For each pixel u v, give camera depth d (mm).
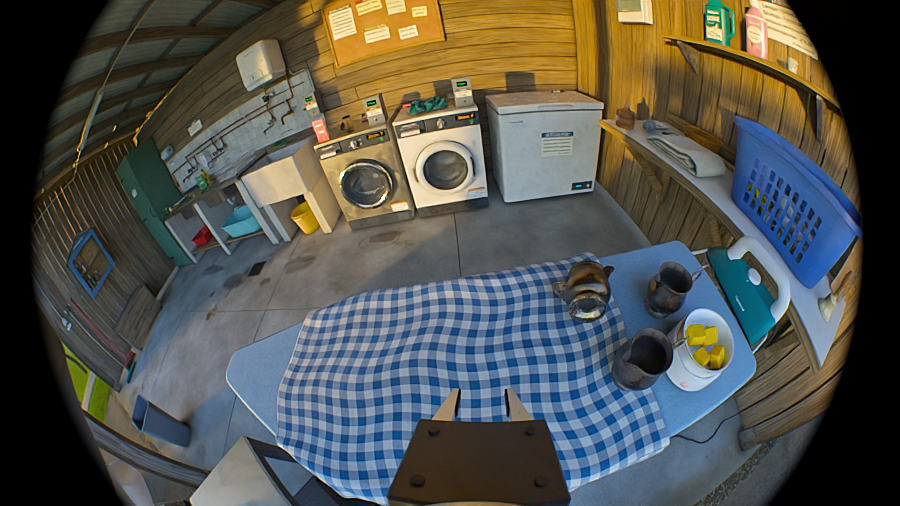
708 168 554
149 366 1229
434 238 1985
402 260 1863
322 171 2203
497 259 1708
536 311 414
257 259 2254
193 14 724
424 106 1676
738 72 386
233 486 285
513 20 1578
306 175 1918
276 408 330
